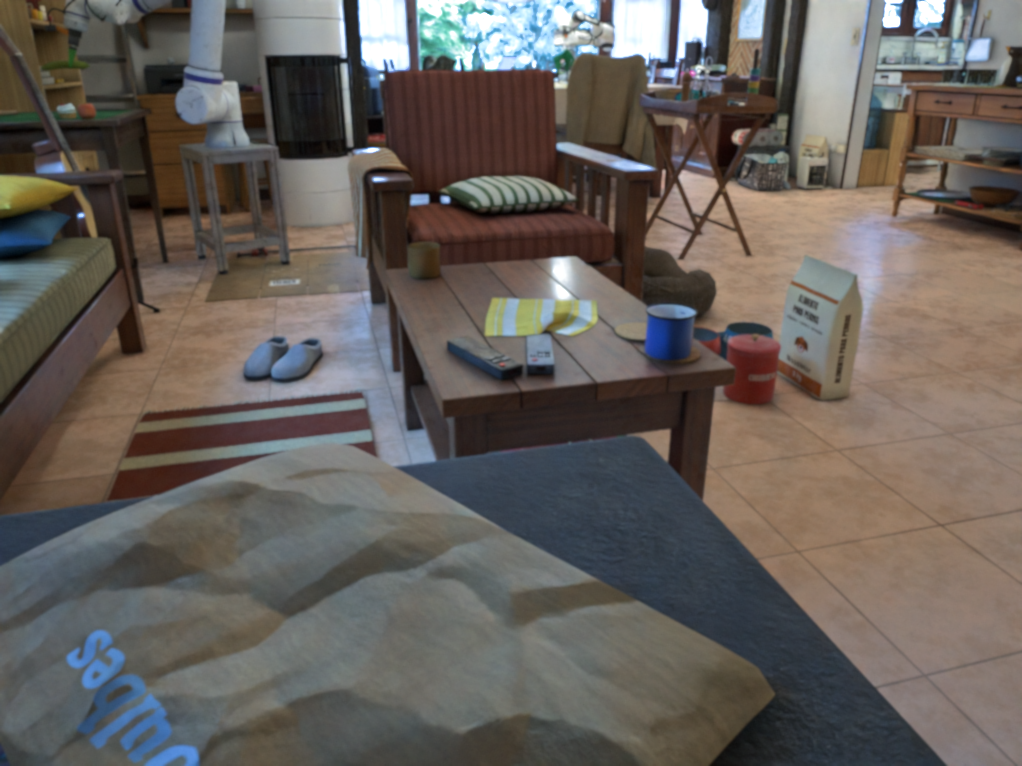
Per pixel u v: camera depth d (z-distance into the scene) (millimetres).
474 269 1944
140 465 1865
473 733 128
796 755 134
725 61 7239
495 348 1411
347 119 4542
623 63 4824
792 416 2130
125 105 5058
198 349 2640
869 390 2295
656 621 159
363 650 149
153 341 2718
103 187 2389
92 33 4856
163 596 161
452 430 1267
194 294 3267
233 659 145
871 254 3908
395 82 2722
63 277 1935
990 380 2364
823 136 5918
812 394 2251
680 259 3797
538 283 1820
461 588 163
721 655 150
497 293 1743
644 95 3973
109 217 2426
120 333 2568
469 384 1254
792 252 3948
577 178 2929
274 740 127
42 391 1672
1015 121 3940
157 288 3357
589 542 194
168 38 4977
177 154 4750
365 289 3312
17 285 1809
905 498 1728
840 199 5463
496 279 1854
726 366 1325
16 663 151
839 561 1511
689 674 142
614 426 1343
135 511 190
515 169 2888
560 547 192
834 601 1399
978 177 4669
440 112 2770
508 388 1239
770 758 133
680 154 6943
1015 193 4226
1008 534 1592
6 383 1502
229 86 3427
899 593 1419
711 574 182
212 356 2577
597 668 141
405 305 1660
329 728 130
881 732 138
